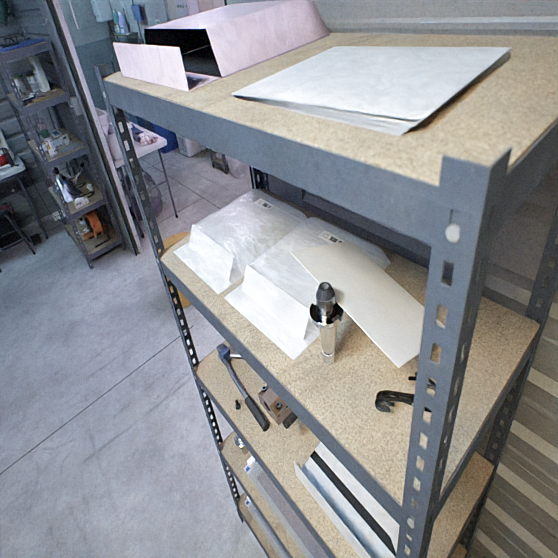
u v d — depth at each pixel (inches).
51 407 98.97
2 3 137.32
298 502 37.04
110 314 123.48
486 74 17.48
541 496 35.97
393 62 19.97
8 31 153.45
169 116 24.16
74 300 132.18
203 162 208.16
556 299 27.76
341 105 16.09
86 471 84.23
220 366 51.08
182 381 98.69
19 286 144.22
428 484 17.19
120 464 84.22
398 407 24.41
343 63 21.62
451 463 21.42
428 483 17.16
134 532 73.35
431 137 13.38
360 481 23.00
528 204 26.61
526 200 26.71
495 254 29.36
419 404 15.43
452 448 22.01
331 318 24.97
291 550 48.84
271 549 63.32
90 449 88.13
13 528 77.45
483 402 23.79
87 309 127.29
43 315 128.57
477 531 45.63
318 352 28.69
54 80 141.38
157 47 25.04
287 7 28.43
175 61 23.91
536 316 27.63
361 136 14.42
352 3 30.64
